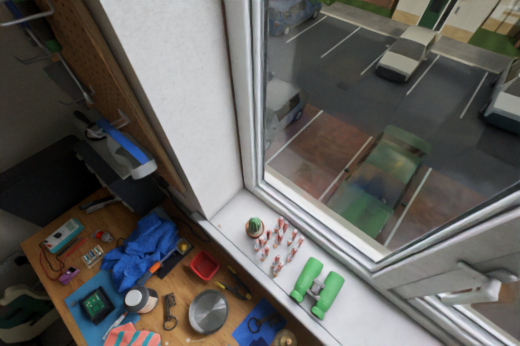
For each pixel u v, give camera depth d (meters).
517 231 0.335
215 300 0.922
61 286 0.963
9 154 1.052
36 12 0.410
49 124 1.104
